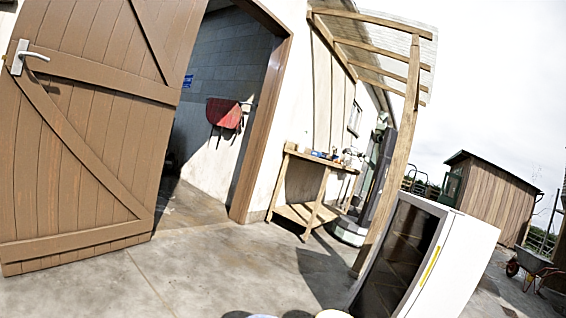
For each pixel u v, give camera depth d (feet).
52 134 2.676
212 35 11.091
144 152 4.333
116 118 3.570
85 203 3.462
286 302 4.125
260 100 7.547
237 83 9.582
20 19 1.692
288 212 8.345
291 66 7.256
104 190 3.754
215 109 9.929
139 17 3.146
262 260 5.704
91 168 3.355
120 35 3.066
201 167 10.812
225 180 9.678
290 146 8.305
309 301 4.258
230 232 6.981
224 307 3.653
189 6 3.969
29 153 2.428
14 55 1.796
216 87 10.502
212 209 8.596
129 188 4.250
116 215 4.126
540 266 3.296
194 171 11.159
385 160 7.503
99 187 3.646
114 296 3.101
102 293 3.054
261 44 8.784
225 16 10.511
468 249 1.969
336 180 13.859
